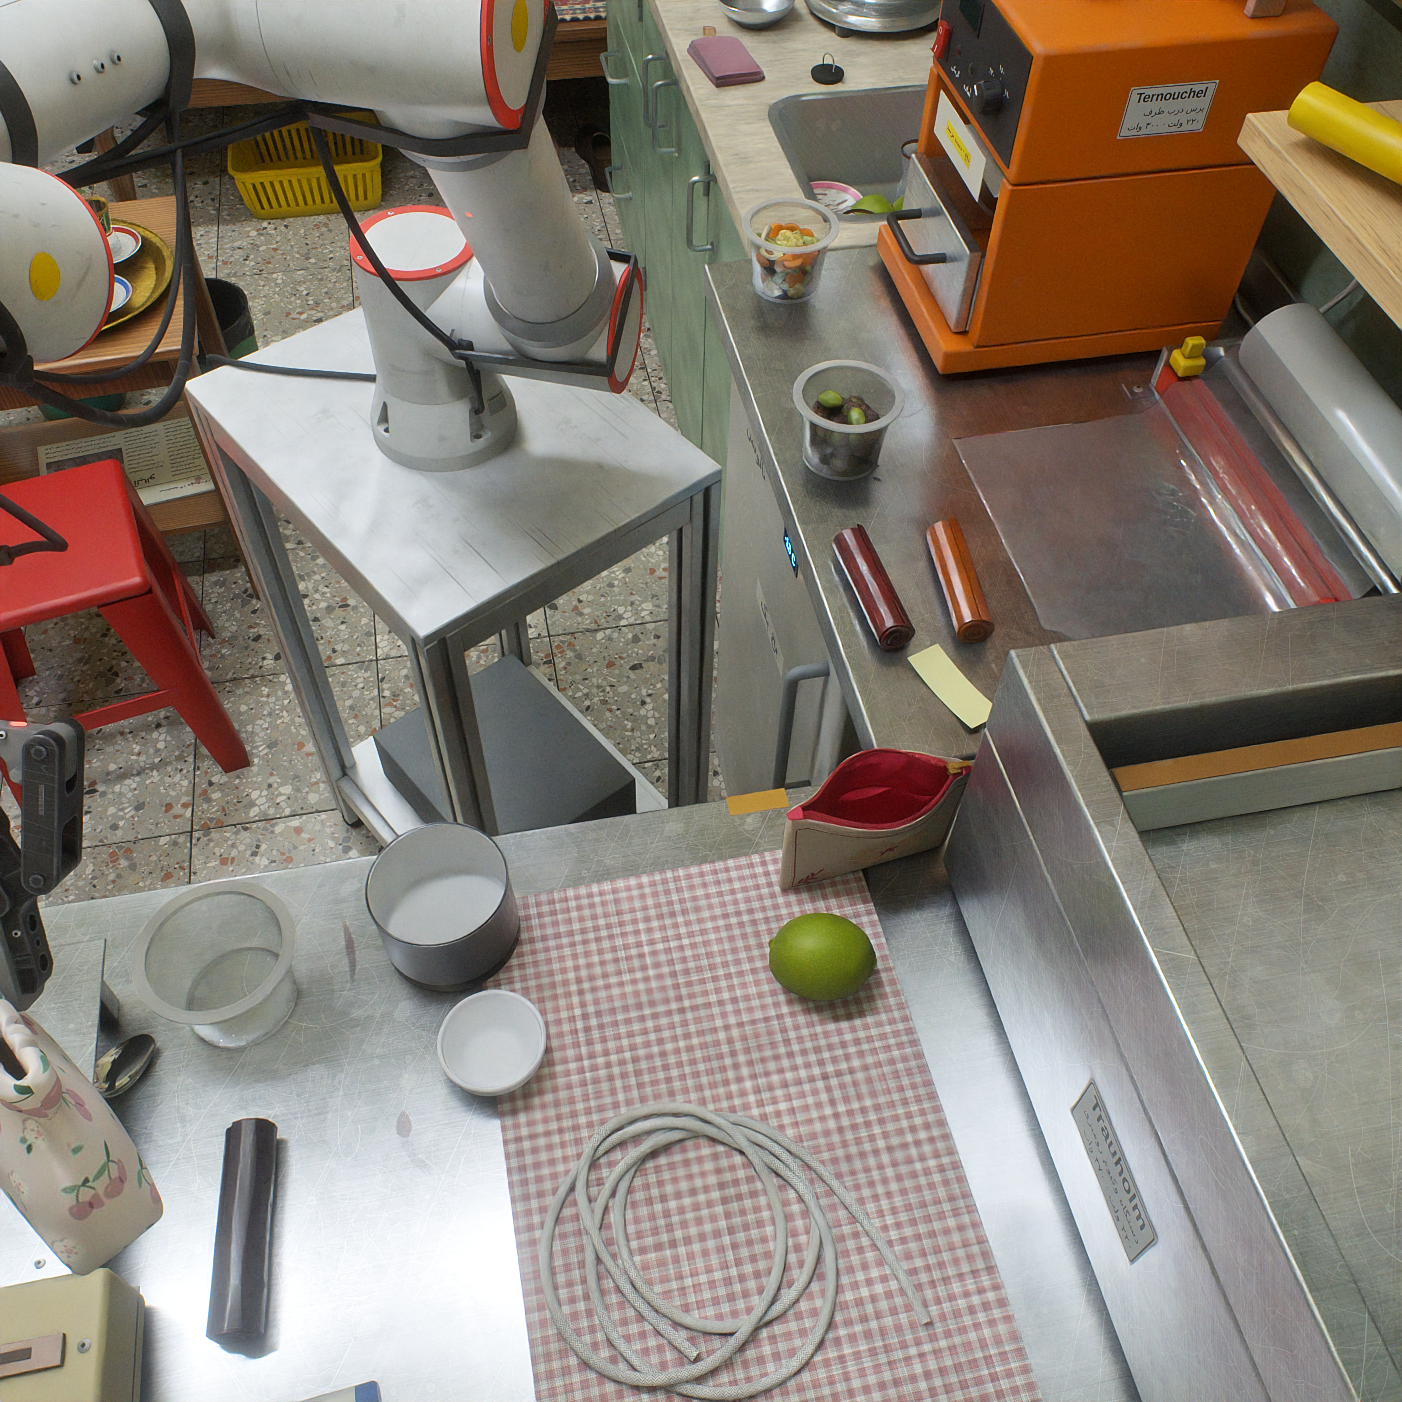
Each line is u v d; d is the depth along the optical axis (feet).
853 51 6.034
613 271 3.718
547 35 2.707
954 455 4.057
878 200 5.618
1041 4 3.595
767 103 5.726
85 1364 2.212
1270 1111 1.932
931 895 3.085
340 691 7.191
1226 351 4.188
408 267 3.771
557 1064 2.803
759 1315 2.461
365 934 2.994
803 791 3.263
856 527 3.717
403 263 3.782
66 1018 2.623
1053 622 3.630
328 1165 2.667
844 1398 2.414
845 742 4.174
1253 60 3.577
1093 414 4.193
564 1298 2.512
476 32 2.400
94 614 7.507
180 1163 2.664
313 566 7.774
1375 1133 2.164
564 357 3.774
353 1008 2.881
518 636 6.559
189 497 7.290
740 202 5.225
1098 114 3.612
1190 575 3.753
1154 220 3.930
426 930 2.966
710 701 5.282
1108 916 2.217
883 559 3.771
